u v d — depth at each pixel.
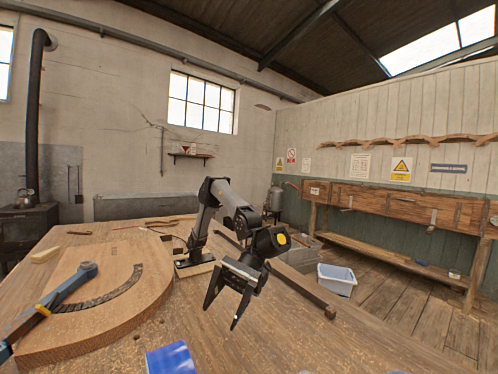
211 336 0.473
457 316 1.470
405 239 2.358
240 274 0.380
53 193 2.249
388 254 2.223
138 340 0.437
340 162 3.136
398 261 2.097
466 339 1.209
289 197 4.086
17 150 1.984
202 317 0.537
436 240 2.085
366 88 2.755
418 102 2.234
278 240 0.408
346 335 0.492
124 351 0.401
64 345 0.350
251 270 0.393
